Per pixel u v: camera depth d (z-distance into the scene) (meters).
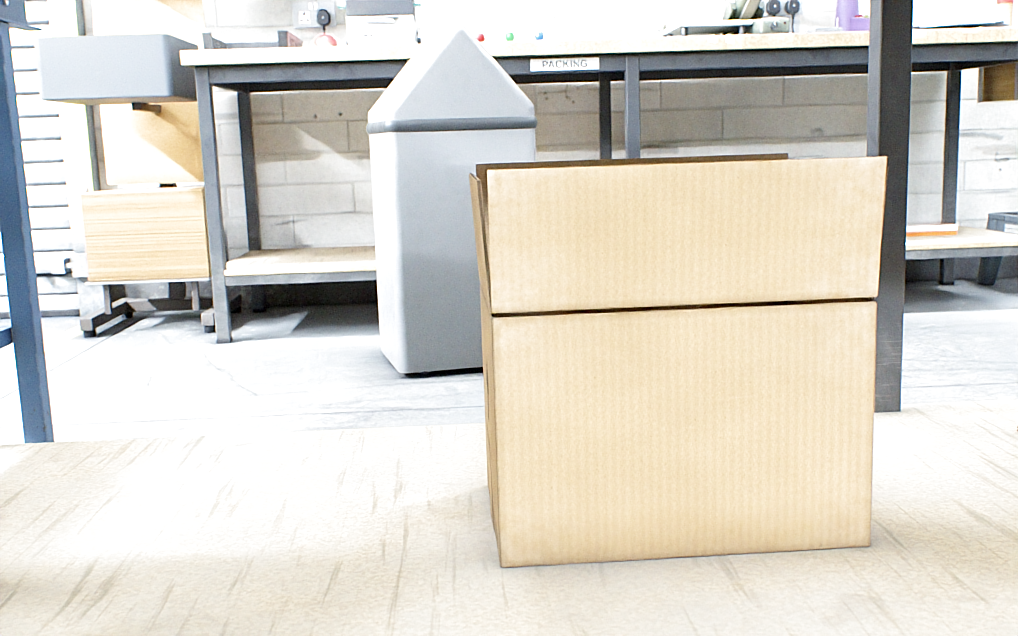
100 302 3.865
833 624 0.793
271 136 3.880
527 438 0.896
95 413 2.449
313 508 1.084
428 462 1.227
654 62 3.203
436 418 2.306
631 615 0.819
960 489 1.077
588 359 0.888
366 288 3.992
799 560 0.913
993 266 3.927
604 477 0.907
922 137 4.005
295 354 3.067
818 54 3.225
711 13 3.620
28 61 3.736
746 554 0.929
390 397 2.510
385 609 0.843
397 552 0.960
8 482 1.203
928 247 3.342
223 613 0.846
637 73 3.203
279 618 0.833
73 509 1.105
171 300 3.807
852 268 0.889
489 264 0.876
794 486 0.920
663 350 0.892
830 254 0.885
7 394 2.673
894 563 0.900
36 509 1.109
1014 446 1.214
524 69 3.187
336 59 3.122
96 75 3.113
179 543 0.999
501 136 2.656
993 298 3.648
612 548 0.918
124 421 2.368
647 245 0.871
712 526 0.921
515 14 3.852
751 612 0.817
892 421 1.334
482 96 2.628
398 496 1.112
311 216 3.937
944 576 0.871
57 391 2.690
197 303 3.510
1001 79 3.643
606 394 0.894
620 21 3.876
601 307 0.883
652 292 0.882
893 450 1.214
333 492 1.132
